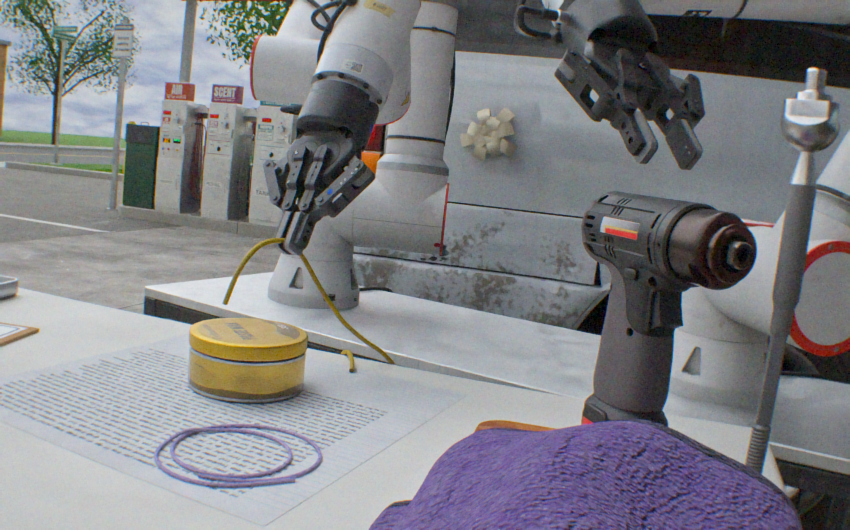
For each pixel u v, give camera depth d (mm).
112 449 507
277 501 463
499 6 1817
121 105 8817
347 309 1178
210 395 635
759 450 450
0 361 660
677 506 357
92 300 4133
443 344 1015
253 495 467
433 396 711
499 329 1144
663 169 1705
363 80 745
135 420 566
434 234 1158
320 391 691
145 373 683
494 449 402
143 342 785
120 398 609
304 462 528
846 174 733
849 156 740
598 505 320
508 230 1804
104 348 746
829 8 845
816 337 709
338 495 482
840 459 691
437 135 1171
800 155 431
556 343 1087
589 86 581
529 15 1800
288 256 1182
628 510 334
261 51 870
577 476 339
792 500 1730
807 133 417
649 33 620
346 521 448
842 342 715
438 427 629
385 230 1161
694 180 1690
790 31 1660
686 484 373
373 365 797
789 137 428
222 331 663
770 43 1670
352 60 746
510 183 1794
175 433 551
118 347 755
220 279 1316
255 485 480
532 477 334
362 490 494
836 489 695
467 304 1835
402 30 785
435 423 639
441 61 1158
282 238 708
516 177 1789
